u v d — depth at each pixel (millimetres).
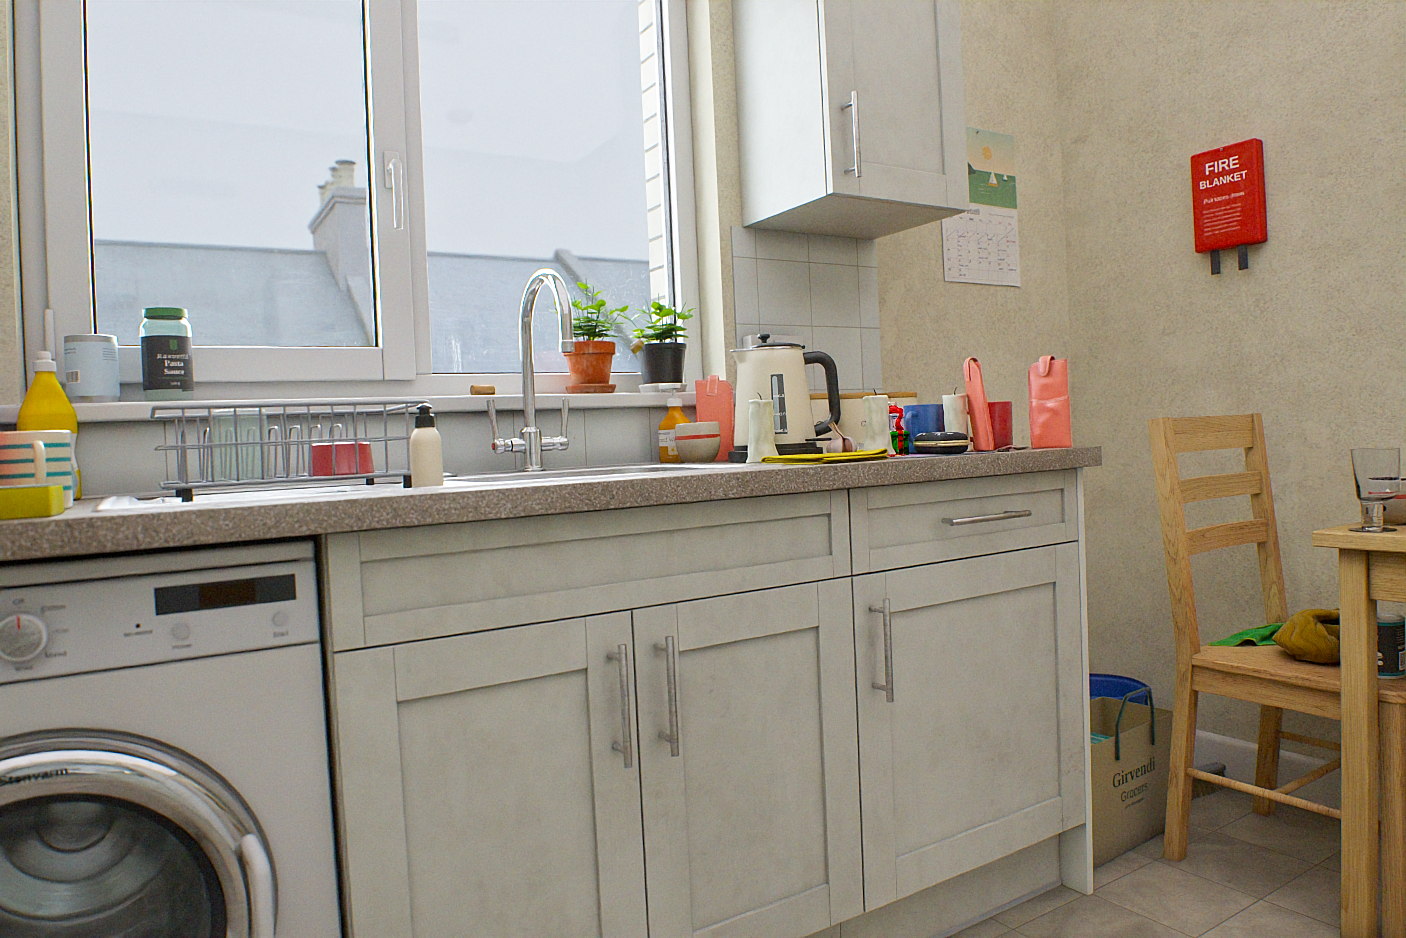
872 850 1542
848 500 1523
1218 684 1871
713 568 1392
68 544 930
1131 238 2526
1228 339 2312
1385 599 1545
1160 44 2417
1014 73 2599
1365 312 2039
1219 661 1860
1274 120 2182
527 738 1238
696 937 1364
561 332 1576
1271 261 2210
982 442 1762
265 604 1088
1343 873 1607
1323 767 1892
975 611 1683
